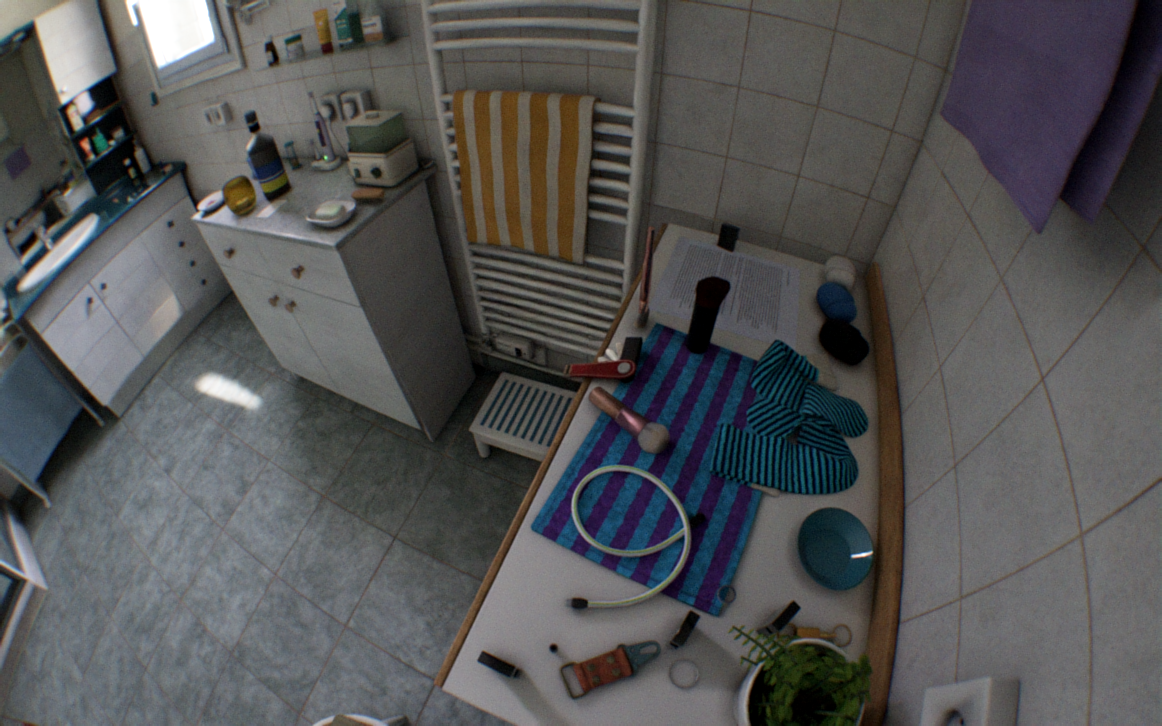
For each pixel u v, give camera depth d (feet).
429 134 3.366
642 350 2.289
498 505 4.540
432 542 4.240
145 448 4.601
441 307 4.424
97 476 4.163
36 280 2.941
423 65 2.871
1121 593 0.426
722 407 2.071
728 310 2.517
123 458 4.438
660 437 1.840
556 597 1.531
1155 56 0.250
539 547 1.654
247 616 3.466
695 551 1.636
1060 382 0.822
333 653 3.394
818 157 2.489
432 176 3.705
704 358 2.263
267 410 5.178
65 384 4.010
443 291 4.373
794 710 1.006
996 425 1.102
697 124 2.645
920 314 1.890
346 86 3.180
